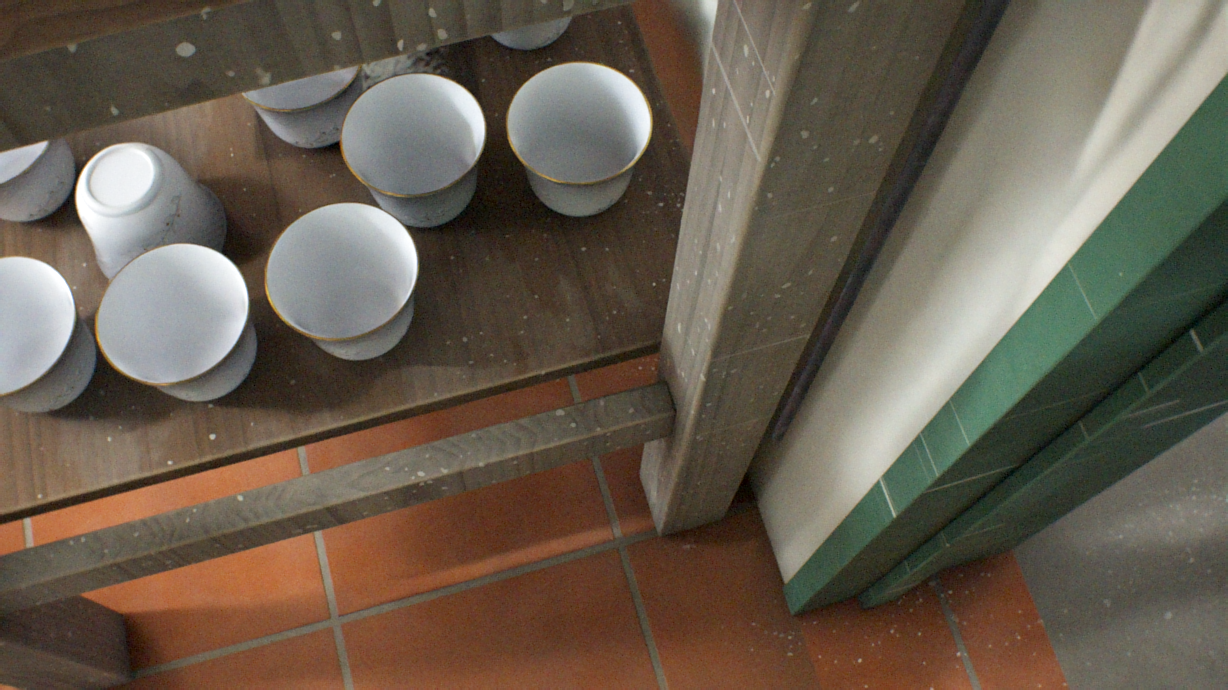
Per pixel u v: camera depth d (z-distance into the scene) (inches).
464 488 29.30
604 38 31.96
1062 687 36.32
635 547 38.20
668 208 29.81
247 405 27.68
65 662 31.72
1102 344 16.10
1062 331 15.94
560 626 37.17
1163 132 12.84
